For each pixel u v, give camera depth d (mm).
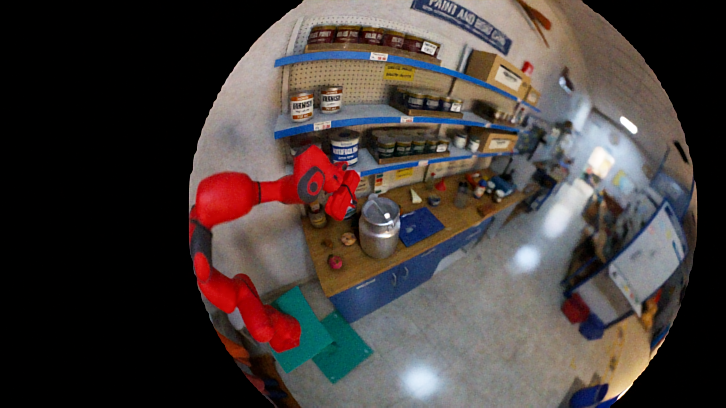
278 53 302
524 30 930
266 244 892
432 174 1488
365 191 1290
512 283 2201
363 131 951
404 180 1498
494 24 797
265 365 573
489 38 891
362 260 948
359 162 888
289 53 339
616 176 4659
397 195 1424
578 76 2139
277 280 1140
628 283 1412
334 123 577
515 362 1426
